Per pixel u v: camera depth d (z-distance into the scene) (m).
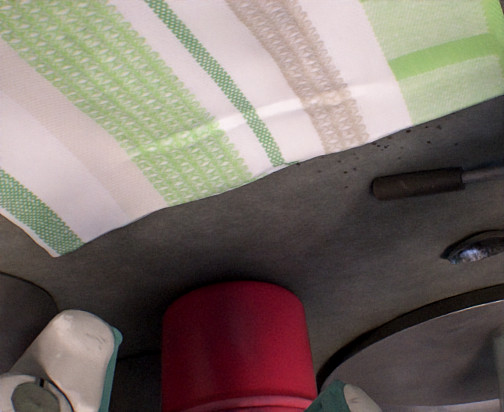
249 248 0.471
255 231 0.455
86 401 0.131
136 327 0.542
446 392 0.764
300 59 0.316
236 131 0.346
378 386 0.717
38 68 0.296
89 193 0.360
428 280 0.548
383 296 0.560
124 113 0.326
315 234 0.469
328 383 0.642
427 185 0.411
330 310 0.567
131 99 0.317
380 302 0.568
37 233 0.365
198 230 0.445
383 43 0.314
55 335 0.141
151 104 0.323
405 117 0.342
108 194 0.362
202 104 0.328
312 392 0.488
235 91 0.328
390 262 0.516
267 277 0.507
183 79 0.313
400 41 0.314
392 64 0.325
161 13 0.281
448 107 0.340
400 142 0.401
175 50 0.299
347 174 0.419
